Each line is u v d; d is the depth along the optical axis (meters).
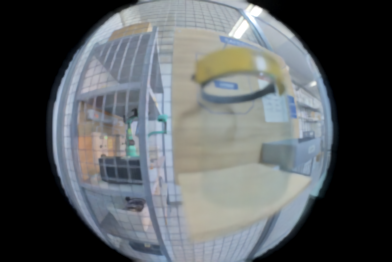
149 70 0.482
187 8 1.036
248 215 0.112
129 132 0.931
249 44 0.406
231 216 0.119
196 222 0.114
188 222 0.115
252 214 0.112
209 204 0.158
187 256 0.617
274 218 0.401
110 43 0.446
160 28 1.488
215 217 0.122
